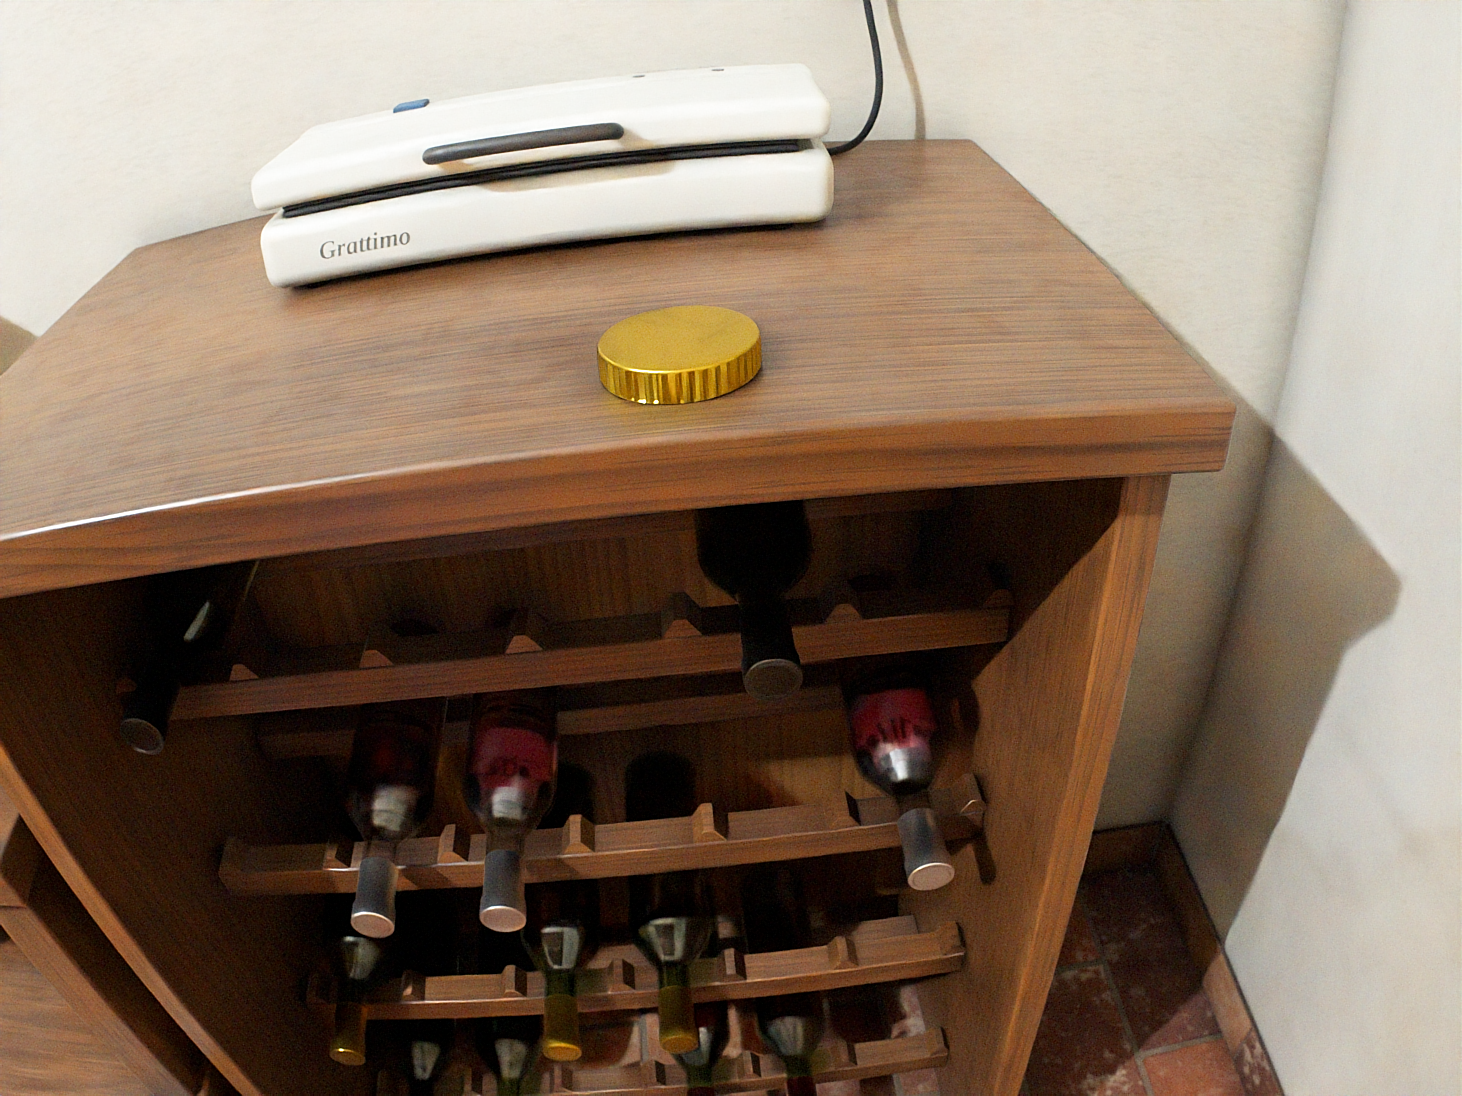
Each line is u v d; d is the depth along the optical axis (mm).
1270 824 1084
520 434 400
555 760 804
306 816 955
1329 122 801
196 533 379
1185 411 427
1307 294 901
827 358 450
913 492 817
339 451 394
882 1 698
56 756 519
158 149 639
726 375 418
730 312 452
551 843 784
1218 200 840
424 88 674
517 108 540
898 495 816
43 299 682
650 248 564
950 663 902
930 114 762
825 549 966
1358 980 905
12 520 363
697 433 400
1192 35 741
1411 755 817
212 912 713
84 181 633
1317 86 778
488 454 389
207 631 618
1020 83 755
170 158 648
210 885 719
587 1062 1172
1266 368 957
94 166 628
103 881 555
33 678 501
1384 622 847
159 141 635
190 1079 687
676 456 402
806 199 565
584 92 565
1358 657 894
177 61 599
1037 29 727
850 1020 1234
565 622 673
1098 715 578
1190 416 429
